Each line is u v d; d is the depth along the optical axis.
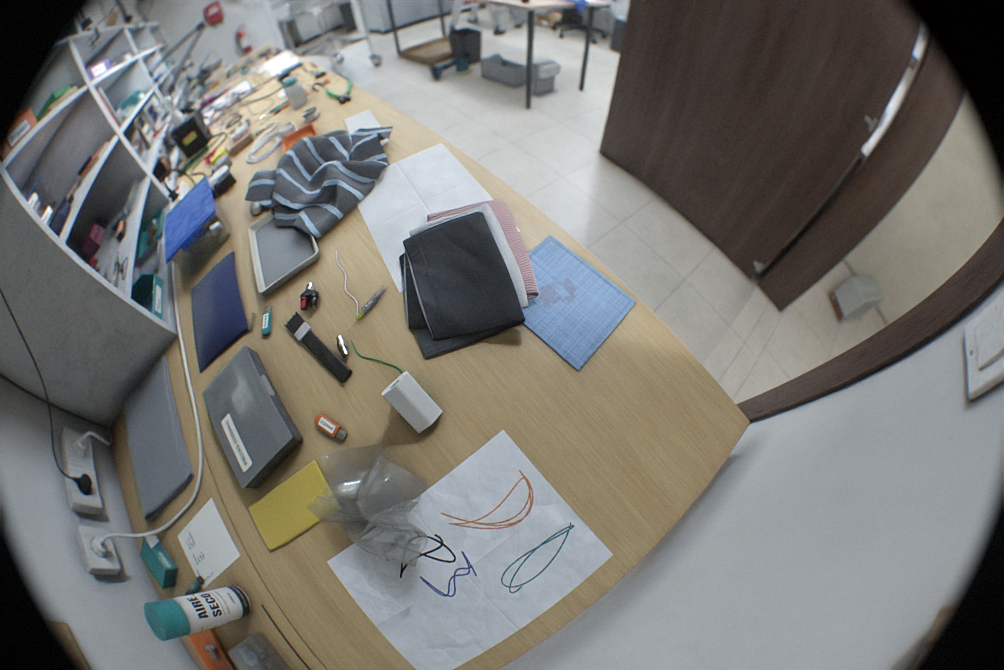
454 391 0.419
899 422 0.124
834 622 0.068
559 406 0.409
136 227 0.410
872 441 0.151
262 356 0.444
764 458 0.326
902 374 0.145
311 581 0.321
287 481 0.372
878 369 0.191
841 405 0.234
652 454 0.380
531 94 1.770
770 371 1.165
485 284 0.438
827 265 0.905
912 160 0.300
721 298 1.305
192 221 0.472
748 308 1.284
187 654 0.212
